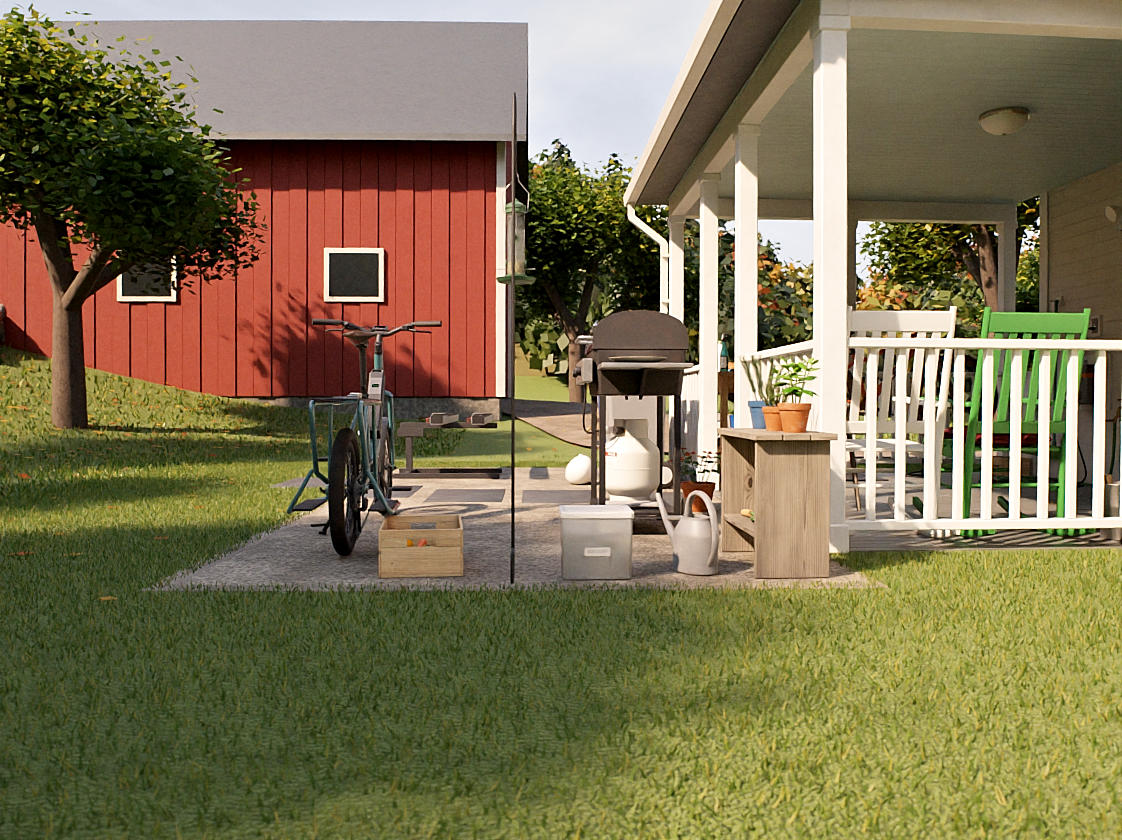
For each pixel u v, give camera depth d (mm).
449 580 3106
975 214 7708
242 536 4065
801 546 3140
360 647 2245
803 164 6514
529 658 2170
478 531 4281
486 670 2071
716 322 6205
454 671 2030
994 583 3044
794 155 6277
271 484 6653
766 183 7097
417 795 1405
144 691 1892
